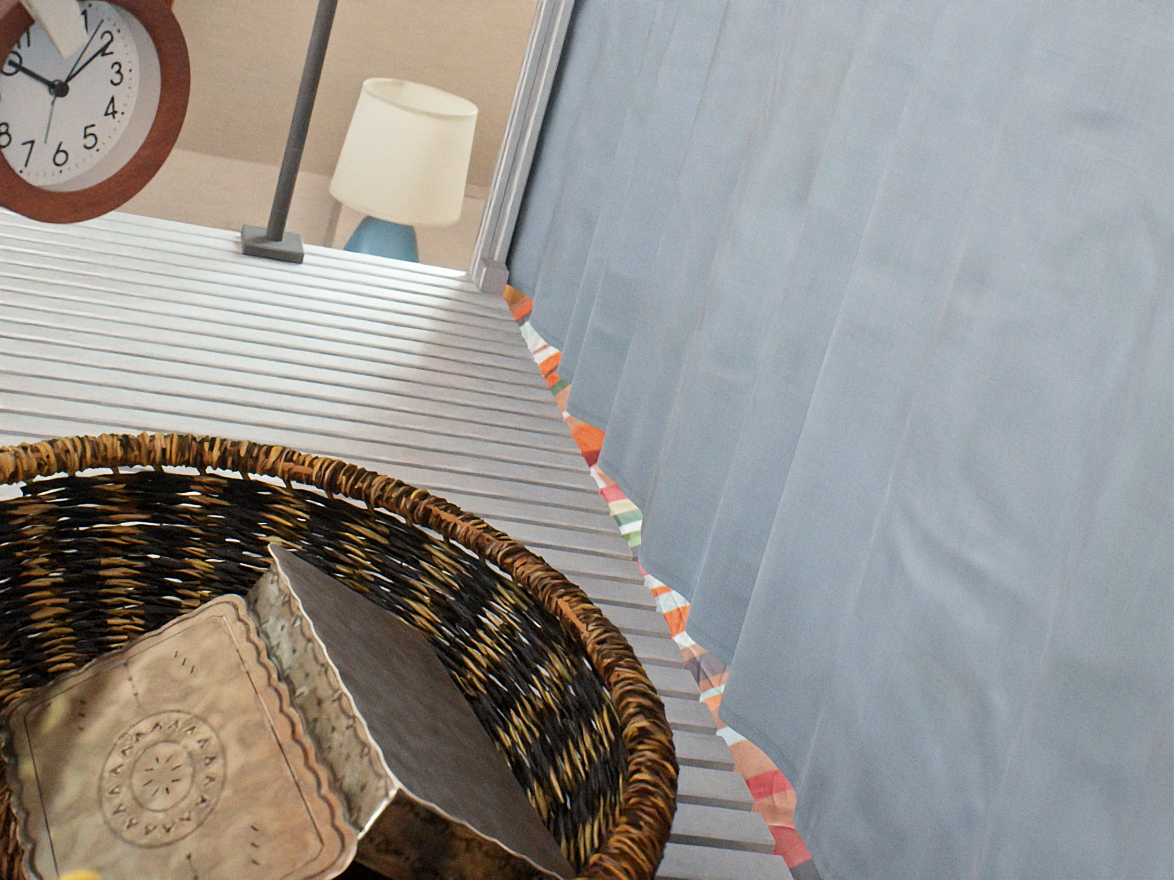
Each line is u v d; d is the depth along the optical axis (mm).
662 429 1160
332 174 2999
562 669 822
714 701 1365
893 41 922
